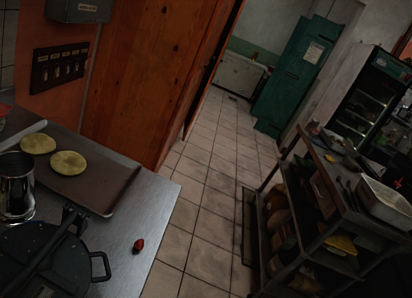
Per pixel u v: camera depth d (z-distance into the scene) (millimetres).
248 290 1473
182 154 2647
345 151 1554
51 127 821
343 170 1343
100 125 1558
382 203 912
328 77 2985
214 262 1592
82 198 618
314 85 3310
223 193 2292
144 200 688
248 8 5426
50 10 834
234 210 2130
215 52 2597
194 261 1553
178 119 1687
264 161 3183
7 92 819
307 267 1398
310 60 3343
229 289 1444
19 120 801
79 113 1516
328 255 1163
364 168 1550
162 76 1302
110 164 770
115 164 778
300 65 3436
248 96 5611
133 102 1419
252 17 5482
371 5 2459
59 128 819
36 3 792
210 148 2980
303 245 1176
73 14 853
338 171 1297
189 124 2576
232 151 3113
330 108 2735
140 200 683
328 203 1103
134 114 1450
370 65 2243
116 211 622
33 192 491
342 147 1537
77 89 1360
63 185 633
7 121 774
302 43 3325
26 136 726
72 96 1341
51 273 384
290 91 3604
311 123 1754
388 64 2151
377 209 935
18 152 483
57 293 366
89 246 513
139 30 1236
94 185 671
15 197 451
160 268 1435
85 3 887
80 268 417
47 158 696
